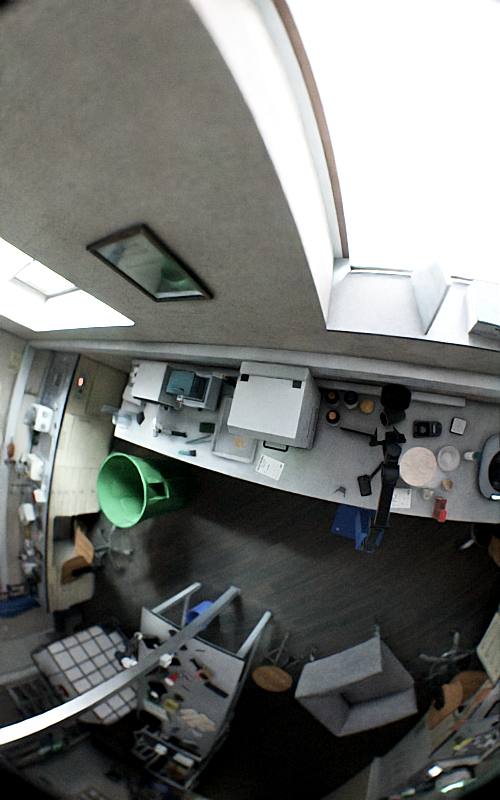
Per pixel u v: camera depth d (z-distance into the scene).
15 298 1.490
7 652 1.541
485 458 1.010
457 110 0.216
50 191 0.367
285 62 0.259
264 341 1.093
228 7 0.094
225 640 1.926
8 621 1.594
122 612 2.386
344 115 0.329
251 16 0.133
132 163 0.323
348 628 1.626
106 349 1.633
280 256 0.542
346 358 1.038
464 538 1.526
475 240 0.511
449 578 1.465
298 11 0.120
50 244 0.572
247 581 2.059
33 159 0.270
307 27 0.152
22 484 2.113
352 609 1.679
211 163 0.324
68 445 2.378
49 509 2.120
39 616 2.085
